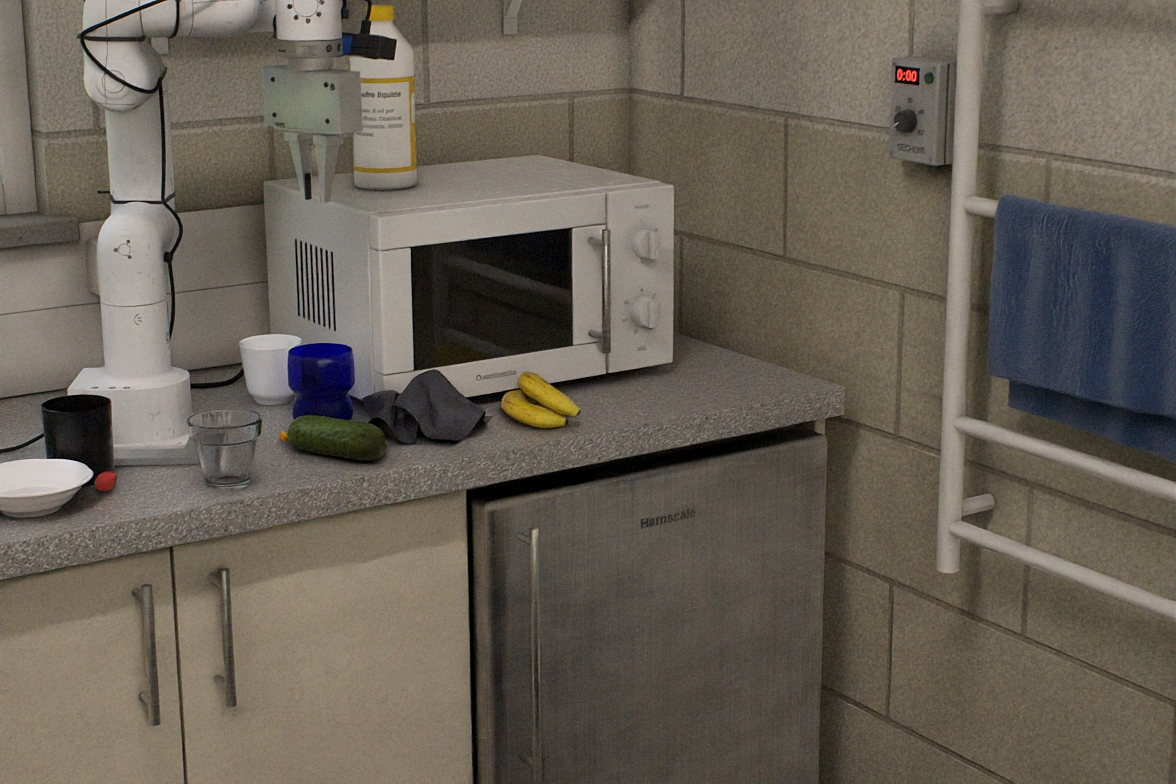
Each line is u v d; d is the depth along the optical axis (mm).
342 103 2332
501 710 2524
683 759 2712
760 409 2655
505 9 2997
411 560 2449
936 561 2574
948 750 2734
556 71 3075
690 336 3111
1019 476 2540
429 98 2963
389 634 2455
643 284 2746
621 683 2623
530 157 2995
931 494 2687
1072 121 2378
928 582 2719
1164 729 2394
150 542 2208
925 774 2783
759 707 2769
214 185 2804
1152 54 2262
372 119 2667
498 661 2505
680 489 2609
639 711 2650
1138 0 2267
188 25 2325
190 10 2314
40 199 2705
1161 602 2265
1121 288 2236
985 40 2480
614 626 2596
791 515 2726
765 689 2768
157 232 2410
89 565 2217
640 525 2585
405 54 2661
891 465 2749
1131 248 2209
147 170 2487
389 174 2686
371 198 2632
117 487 2305
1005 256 2373
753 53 2875
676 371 2819
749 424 2650
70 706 2240
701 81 2990
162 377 2437
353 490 2337
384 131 2670
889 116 2649
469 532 2517
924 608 2733
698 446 2693
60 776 2251
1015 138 2461
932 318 2635
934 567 2704
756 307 2956
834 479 2859
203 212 2793
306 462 2398
